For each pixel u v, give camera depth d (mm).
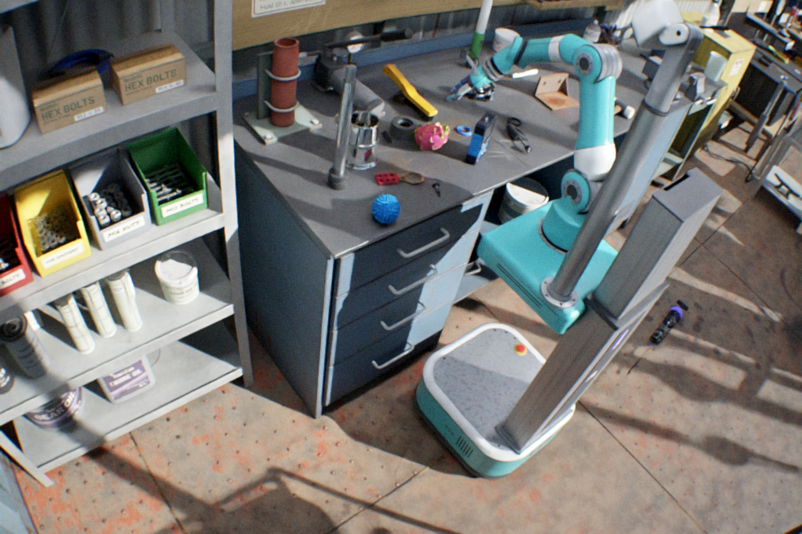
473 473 1772
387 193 1379
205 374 1778
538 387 1469
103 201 1201
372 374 1893
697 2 3314
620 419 2077
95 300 1284
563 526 1740
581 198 1205
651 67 2107
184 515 1560
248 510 1621
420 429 1934
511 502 1785
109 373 1504
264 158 1399
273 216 1442
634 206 2757
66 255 1081
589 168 1172
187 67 1111
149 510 1541
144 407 1647
